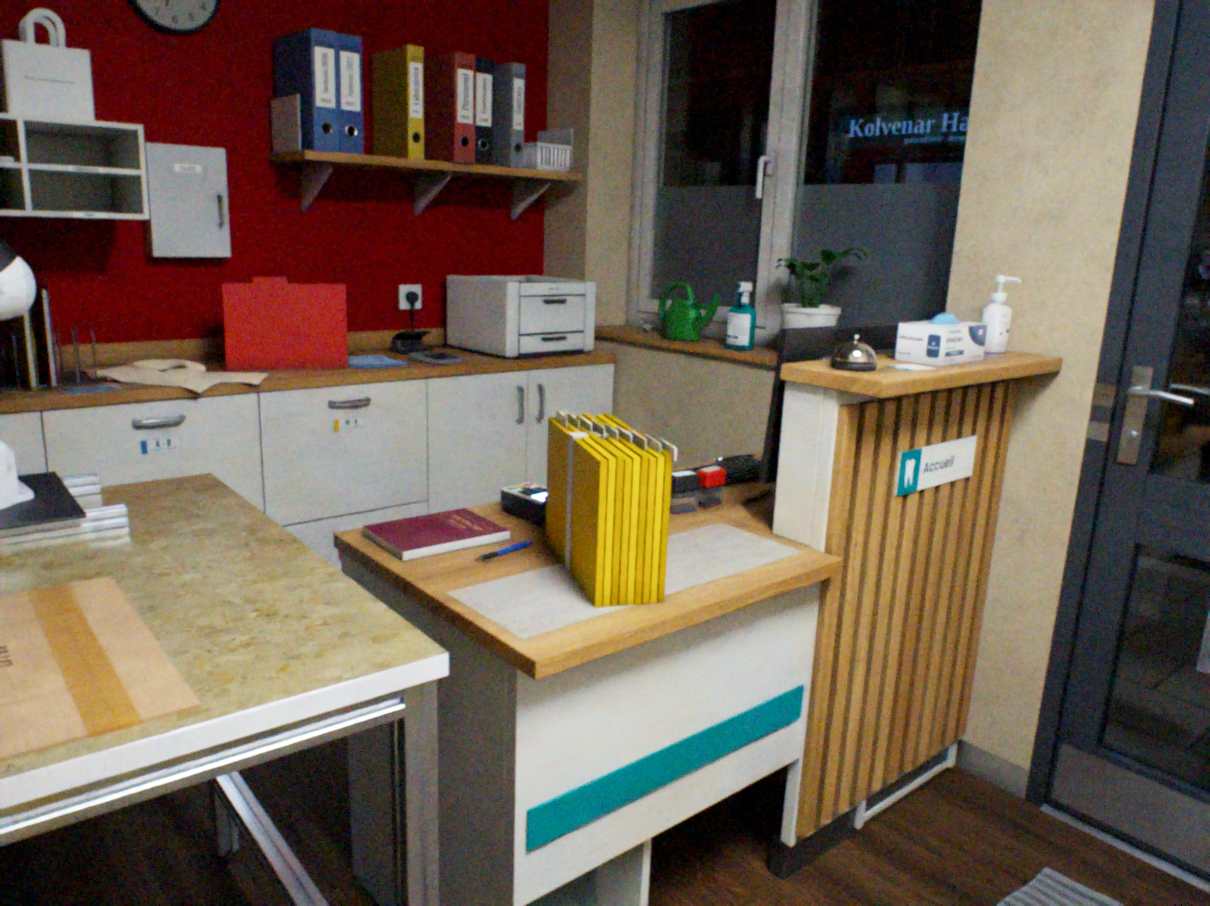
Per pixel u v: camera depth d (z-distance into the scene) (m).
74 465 2.129
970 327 1.831
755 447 2.734
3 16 2.213
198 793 2.113
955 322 1.854
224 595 1.187
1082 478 2.015
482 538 1.673
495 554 1.615
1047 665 2.131
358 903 1.791
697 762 1.592
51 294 2.405
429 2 2.918
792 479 1.749
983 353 1.896
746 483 2.165
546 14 3.206
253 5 2.580
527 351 2.941
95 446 2.150
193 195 2.515
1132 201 1.866
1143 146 1.837
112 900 1.767
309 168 2.706
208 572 1.262
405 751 1.058
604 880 1.707
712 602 1.458
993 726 2.251
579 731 1.391
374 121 2.848
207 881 1.831
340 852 1.935
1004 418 2.056
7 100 2.082
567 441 1.535
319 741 0.983
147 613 1.123
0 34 2.217
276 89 2.638
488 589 1.471
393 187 2.970
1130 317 1.915
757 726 1.689
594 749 1.421
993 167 2.077
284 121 2.587
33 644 1.021
